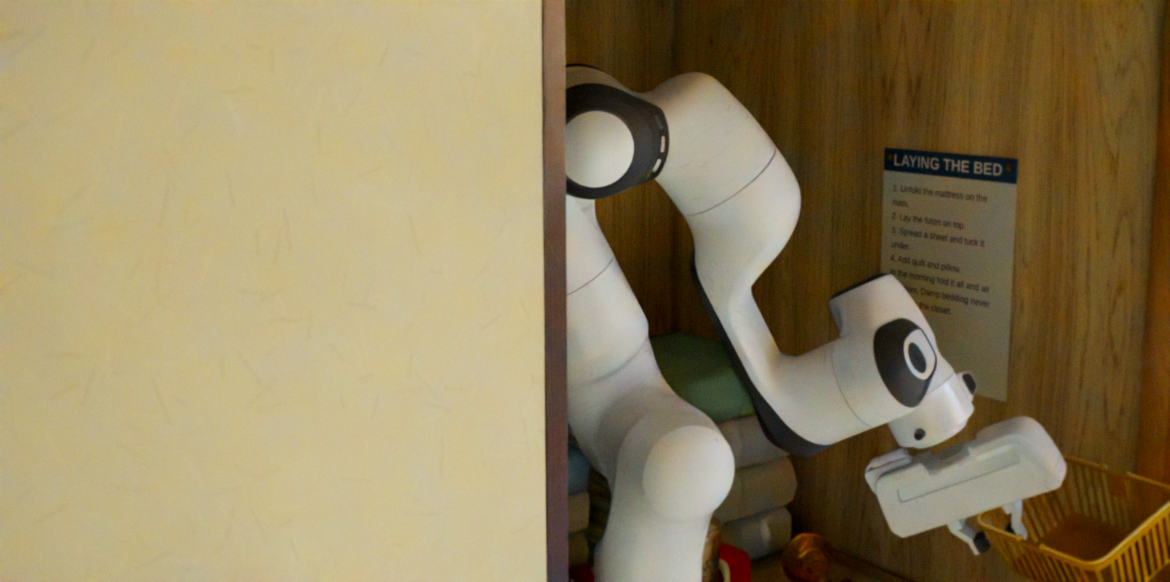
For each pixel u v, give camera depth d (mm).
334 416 893
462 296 936
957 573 1815
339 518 905
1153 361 1526
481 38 917
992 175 1704
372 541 922
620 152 1224
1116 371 1592
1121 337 1582
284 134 847
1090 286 1609
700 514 1320
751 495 1935
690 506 1306
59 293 784
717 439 1315
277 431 872
